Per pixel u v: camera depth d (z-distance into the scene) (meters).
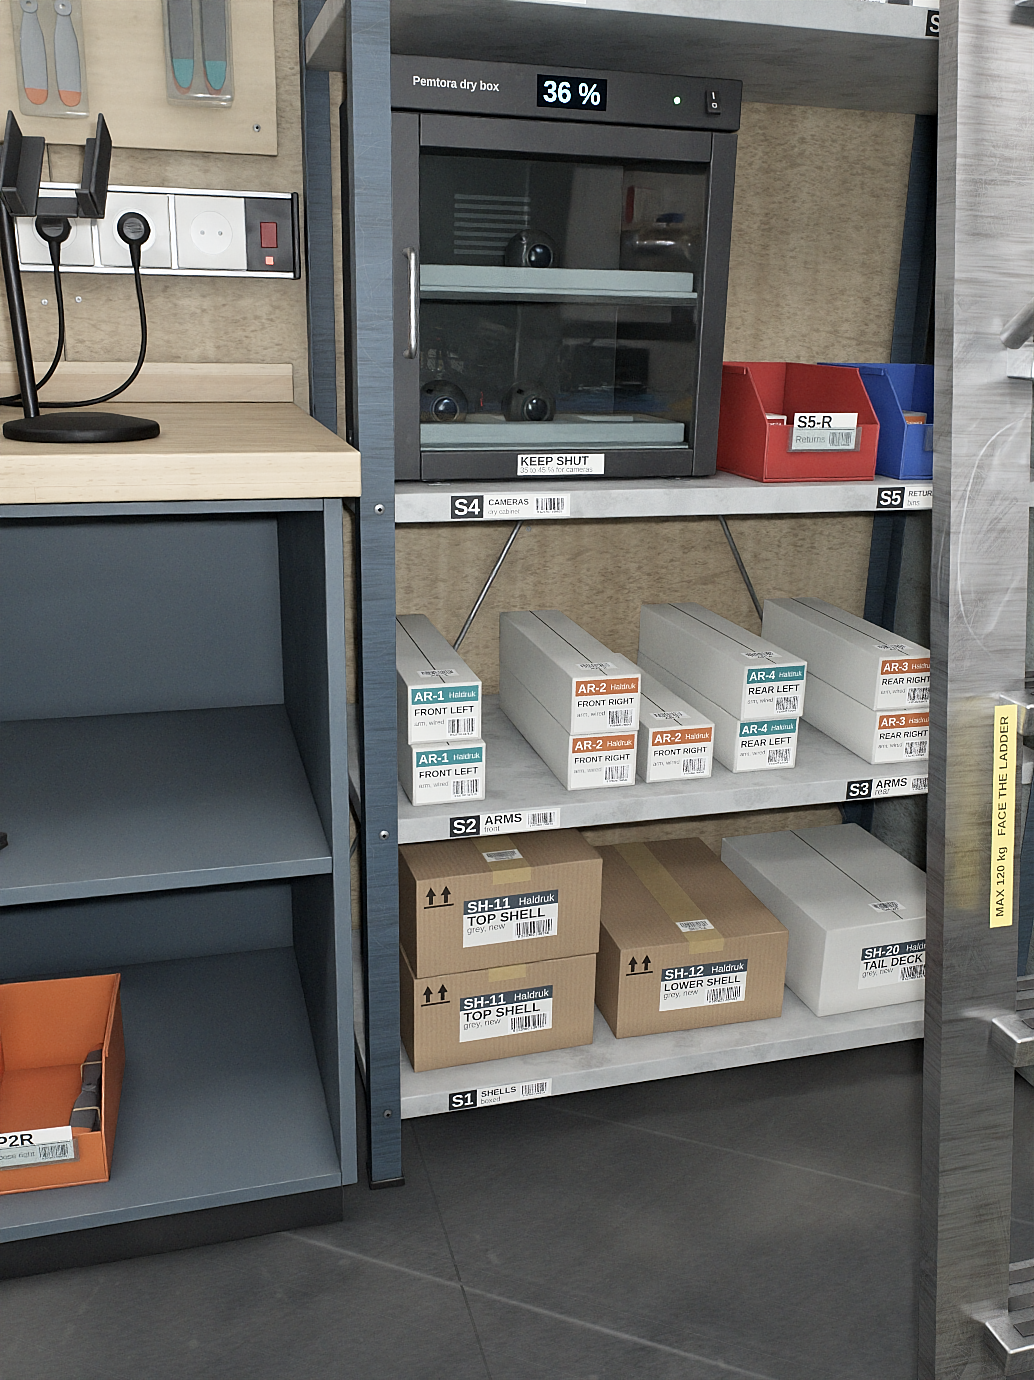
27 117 1.435
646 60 1.407
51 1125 1.413
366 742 1.318
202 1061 1.547
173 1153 1.378
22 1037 1.502
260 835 1.291
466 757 1.396
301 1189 1.346
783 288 1.772
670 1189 1.497
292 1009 1.666
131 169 1.500
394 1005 1.420
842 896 1.712
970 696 0.876
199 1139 1.402
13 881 1.177
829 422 1.395
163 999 1.683
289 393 1.611
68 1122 1.418
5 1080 1.492
